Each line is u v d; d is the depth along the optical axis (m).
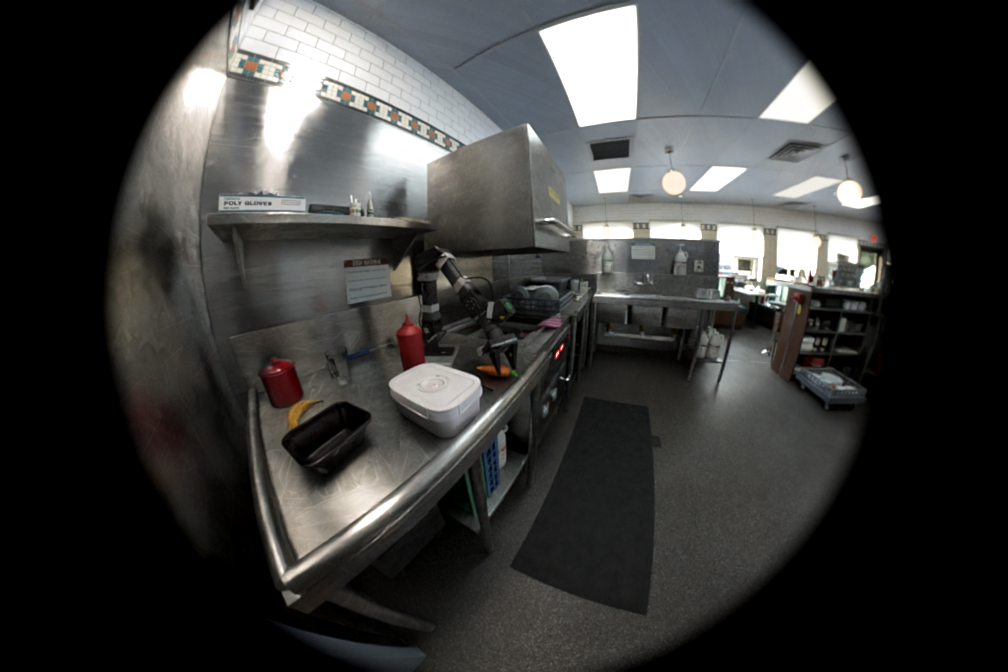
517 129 0.717
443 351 0.833
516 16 0.580
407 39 0.667
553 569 0.470
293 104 0.434
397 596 0.333
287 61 0.328
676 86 0.851
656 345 2.289
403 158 0.970
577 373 2.004
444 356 0.808
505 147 0.762
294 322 0.584
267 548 0.084
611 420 1.384
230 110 0.250
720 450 0.791
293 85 0.399
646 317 1.892
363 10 0.401
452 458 0.330
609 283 2.461
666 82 0.852
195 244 0.262
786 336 1.141
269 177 0.457
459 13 0.547
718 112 0.913
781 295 2.181
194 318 0.237
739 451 0.709
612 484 0.850
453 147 1.288
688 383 1.605
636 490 0.768
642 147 1.879
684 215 3.633
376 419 0.448
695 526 0.451
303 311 0.645
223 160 0.297
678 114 1.149
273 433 0.313
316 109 0.521
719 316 2.804
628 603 0.259
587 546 0.545
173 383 0.113
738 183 1.981
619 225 4.515
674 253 2.013
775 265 2.513
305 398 0.481
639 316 1.931
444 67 0.953
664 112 1.189
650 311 1.862
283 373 0.423
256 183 0.422
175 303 0.160
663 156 1.961
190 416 0.130
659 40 0.539
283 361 0.449
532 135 0.735
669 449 0.969
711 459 0.763
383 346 0.936
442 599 0.352
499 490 0.743
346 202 0.756
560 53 0.834
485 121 1.577
